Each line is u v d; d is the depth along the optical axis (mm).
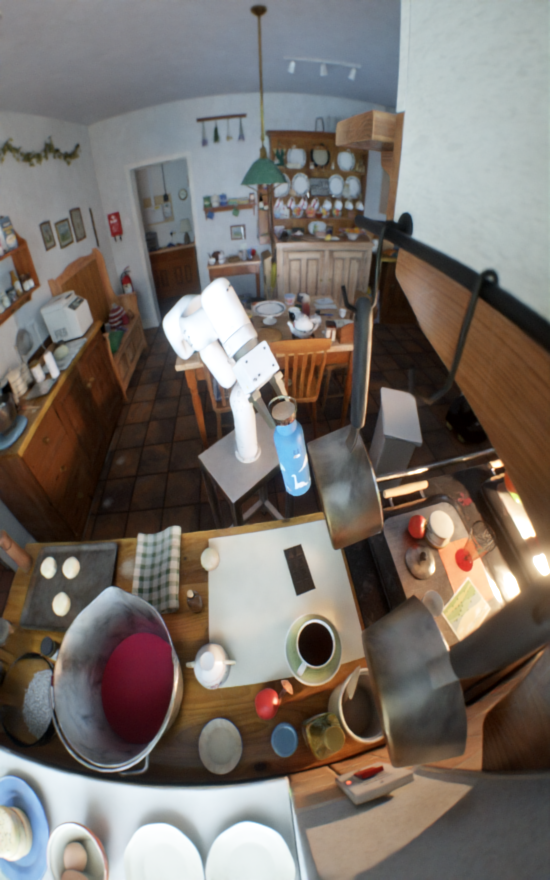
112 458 2344
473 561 688
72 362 1796
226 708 553
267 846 274
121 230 3211
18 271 1578
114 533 1854
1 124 1110
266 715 503
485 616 582
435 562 707
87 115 2031
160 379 3146
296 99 2635
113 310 3088
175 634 667
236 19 1056
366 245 3339
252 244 3695
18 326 1649
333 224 3623
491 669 117
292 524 884
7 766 284
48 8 487
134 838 257
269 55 1589
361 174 3227
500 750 142
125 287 3570
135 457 2346
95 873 205
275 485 2116
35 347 1867
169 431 2551
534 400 141
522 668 468
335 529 373
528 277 131
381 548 761
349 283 3668
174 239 4691
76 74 1173
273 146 2835
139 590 723
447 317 223
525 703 129
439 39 132
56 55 854
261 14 977
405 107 208
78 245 2499
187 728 519
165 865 242
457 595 633
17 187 1450
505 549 745
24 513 1497
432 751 165
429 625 215
